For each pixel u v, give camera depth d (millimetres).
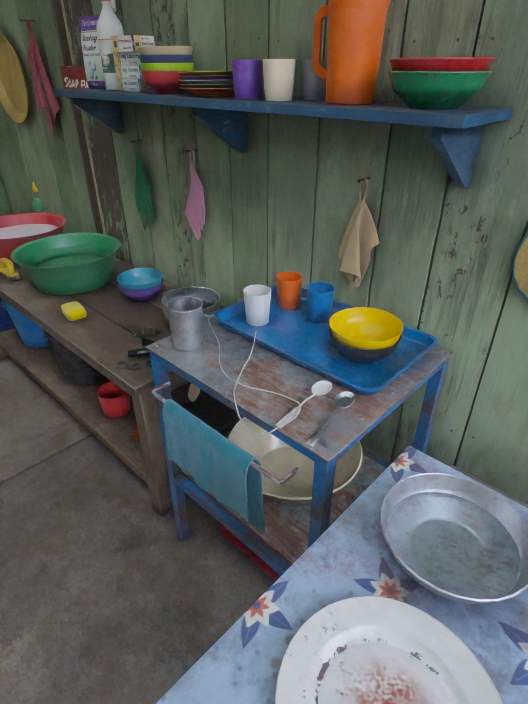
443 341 1187
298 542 1184
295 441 871
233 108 1088
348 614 575
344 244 1244
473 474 1279
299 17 1120
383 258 1214
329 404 960
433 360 1102
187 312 1082
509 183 945
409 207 1111
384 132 1083
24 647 1254
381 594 614
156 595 1376
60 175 2324
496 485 1241
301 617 589
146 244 2008
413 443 1293
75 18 1742
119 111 1753
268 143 1339
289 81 1022
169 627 1298
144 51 1268
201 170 1575
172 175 1700
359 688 520
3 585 1404
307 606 601
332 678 528
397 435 1420
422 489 721
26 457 1862
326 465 843
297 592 617
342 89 940
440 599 608
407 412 1358
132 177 1885
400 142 1066
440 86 793
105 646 1256
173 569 1447
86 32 1567
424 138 1025
